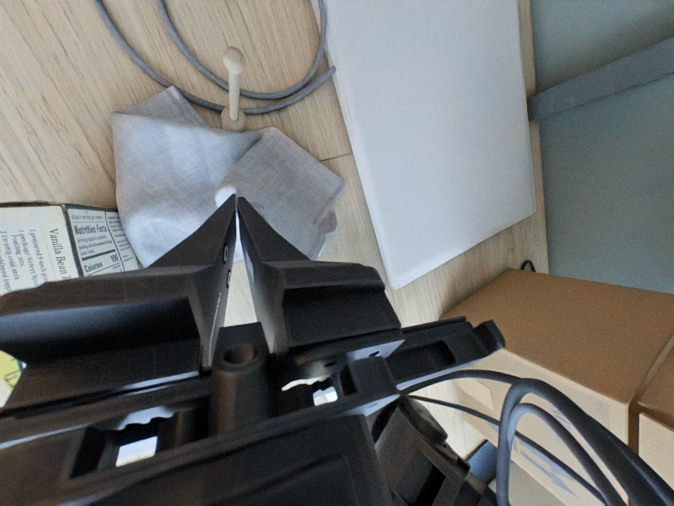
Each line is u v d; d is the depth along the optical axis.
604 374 0.226
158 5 0.192
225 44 0.218
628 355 0.235
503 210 0.402
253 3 0.224
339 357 0.052
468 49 0.328
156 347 0.051
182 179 0.199
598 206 0.416
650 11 0.307
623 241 0.405
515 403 0.128
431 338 0.082
